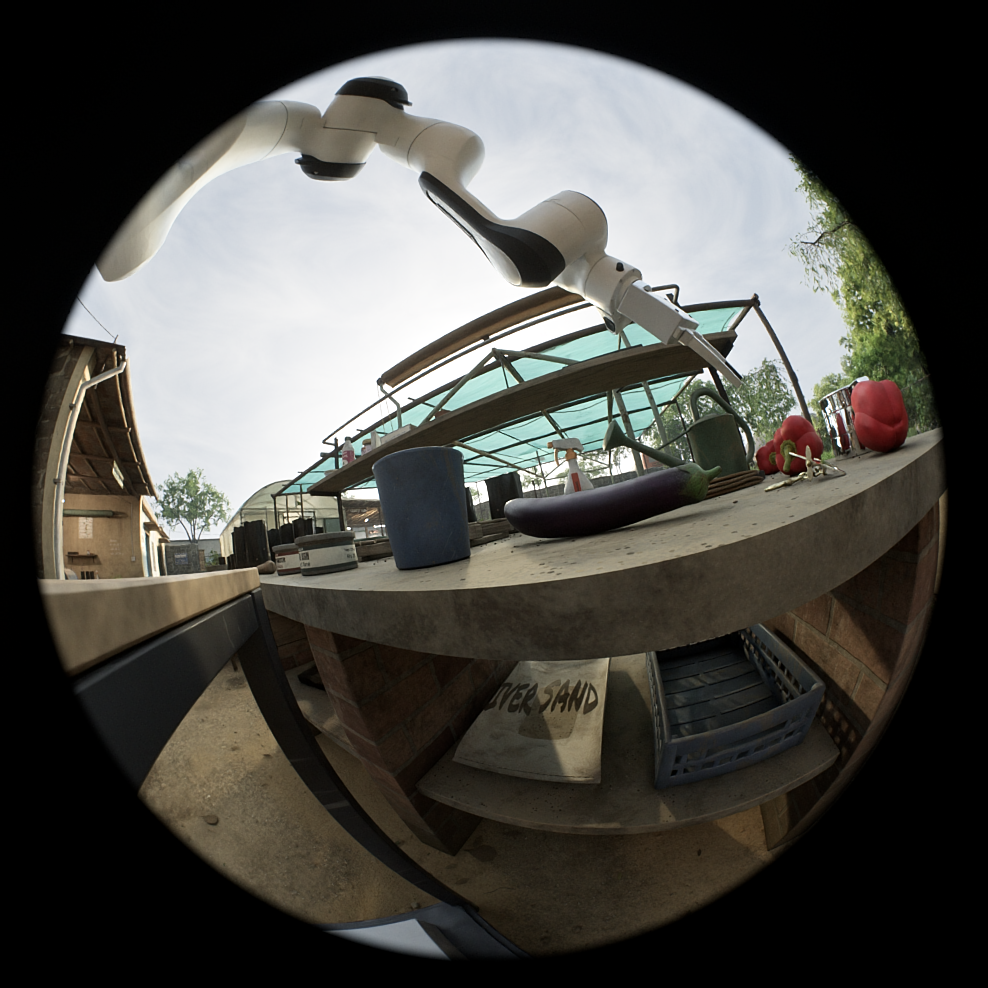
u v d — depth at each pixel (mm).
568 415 4704
